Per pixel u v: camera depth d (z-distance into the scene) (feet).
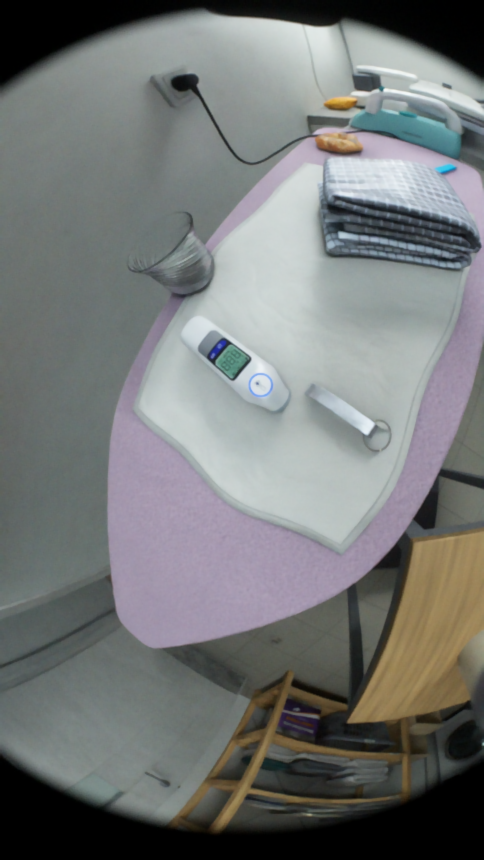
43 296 0.713
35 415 0.943
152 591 0.850
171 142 0.626
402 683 0.512
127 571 0.904
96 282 0.909
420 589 0.617
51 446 1.106
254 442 0.758
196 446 0.821
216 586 0.757
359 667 0.982
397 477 0.602
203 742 1.333
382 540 0.599
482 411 2.564
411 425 0.601
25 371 0.802
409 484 0.592
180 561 0.814
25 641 1.766
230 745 1.456
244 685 3.261
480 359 2.602
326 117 0.868
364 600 2.893
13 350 0.701
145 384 0.926
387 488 0.609
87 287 0.883
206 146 0.772
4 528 0.891
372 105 0.431
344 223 0.560
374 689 0.557
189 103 0.448
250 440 0.762
